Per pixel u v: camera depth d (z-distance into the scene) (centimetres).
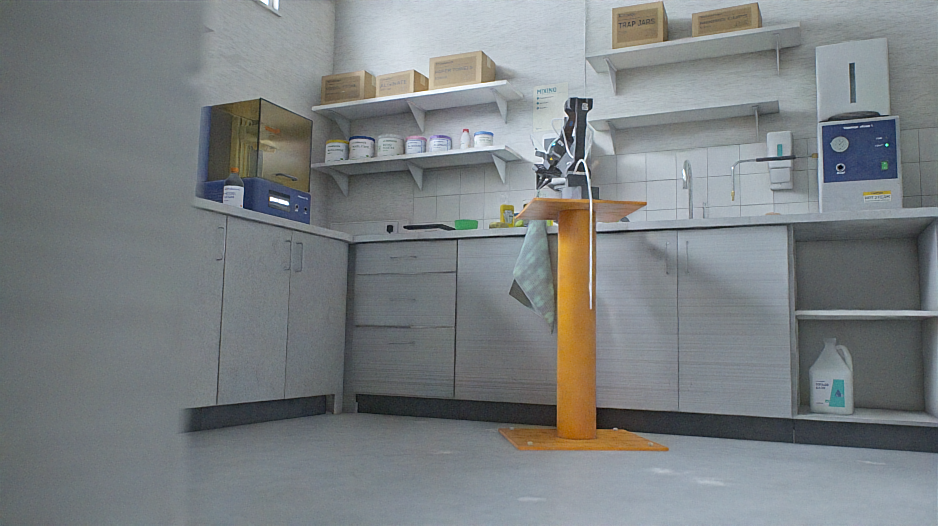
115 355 45.2
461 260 355.1
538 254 330.3
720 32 352.4
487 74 411.6
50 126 41.7
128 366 46.0
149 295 47.6
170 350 49.4
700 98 375.3
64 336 42.1
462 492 185.6
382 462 228.1
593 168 394.0
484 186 420.1
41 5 41.4
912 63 337.1
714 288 305.3
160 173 48.7
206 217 290.8
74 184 43.0
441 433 301.7
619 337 319.5
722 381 300.2
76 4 43.4
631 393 314.9
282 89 428.6
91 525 43.4
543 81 412.4
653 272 316.4
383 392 365.4
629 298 319.5
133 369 46.3
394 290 368.9
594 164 394.0
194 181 51.7
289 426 314.9
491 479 203.8
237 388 303.9
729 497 186.1
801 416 288.6
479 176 421.7
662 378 310.2
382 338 368.8
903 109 336.6
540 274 328.5
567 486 196.0
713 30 354.0
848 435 285.6
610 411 324.7
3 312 39.0
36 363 40.6
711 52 368.3
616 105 393.3
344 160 443.5
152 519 47.3
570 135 318.1
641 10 369.9
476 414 351.0
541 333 334.5
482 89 402.5
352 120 463.9
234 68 393.1
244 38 400.8
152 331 47.7
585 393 283.4
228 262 301.1
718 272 305.3
